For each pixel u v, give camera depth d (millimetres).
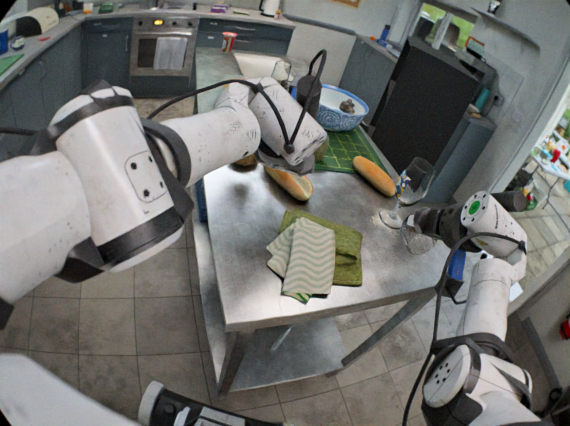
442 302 1832
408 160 1685
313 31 3130
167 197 222
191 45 2356
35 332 1001
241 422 577
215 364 1059
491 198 386
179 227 224
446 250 775
